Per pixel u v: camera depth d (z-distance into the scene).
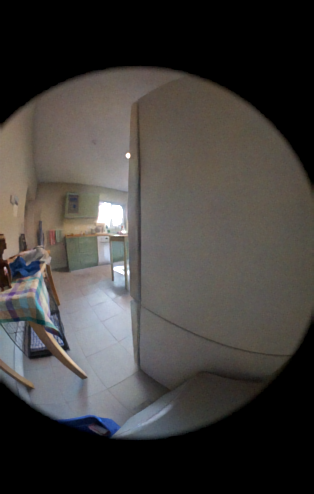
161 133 0.172
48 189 2.008
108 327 0.908
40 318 0.177
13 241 0.794
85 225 3.039
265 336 0.056
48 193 2.045
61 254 2.649
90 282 1.931
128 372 0.438
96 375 0.374
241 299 0.121
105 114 0.516
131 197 0.304
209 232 0.164
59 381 0.208
